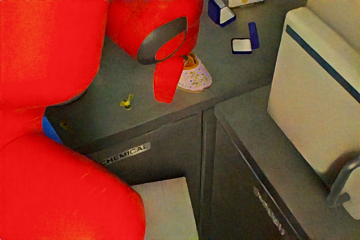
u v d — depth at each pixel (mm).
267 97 937
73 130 889
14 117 352
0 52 275
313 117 681
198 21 780
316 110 666
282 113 771
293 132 758
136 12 678
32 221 306
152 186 764
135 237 329
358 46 594
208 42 1067
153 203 741
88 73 316
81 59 302
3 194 318
